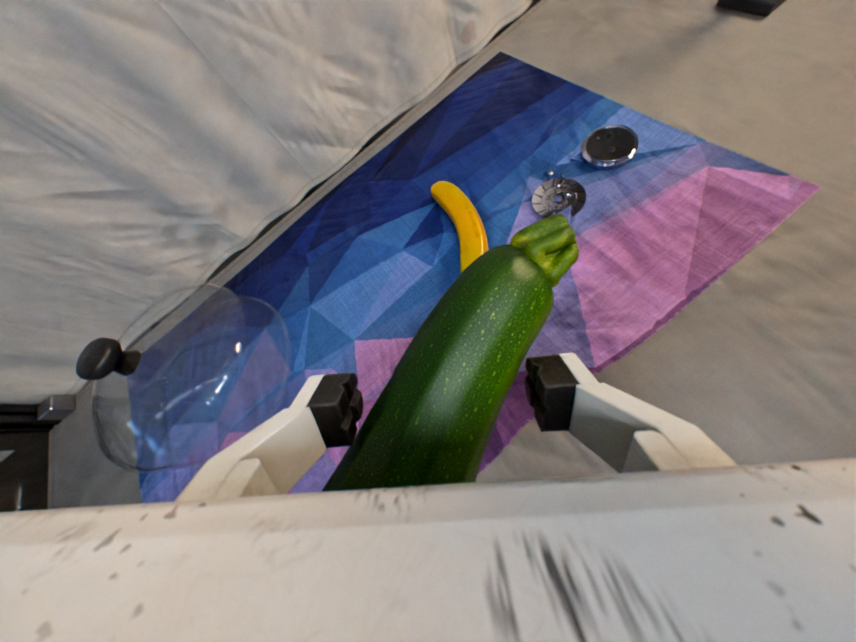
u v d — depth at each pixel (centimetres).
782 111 28.2
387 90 41.8
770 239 25.0
